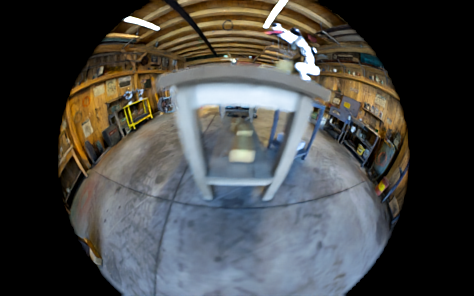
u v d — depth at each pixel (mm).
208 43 2714
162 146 1319
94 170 676
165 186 793
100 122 940
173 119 2391
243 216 643
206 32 1895
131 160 1034
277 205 701
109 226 273
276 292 174
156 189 751
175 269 286
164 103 3055
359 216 369
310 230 491
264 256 408
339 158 1211
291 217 607
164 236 454
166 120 2387
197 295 161
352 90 1037
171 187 793
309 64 500
